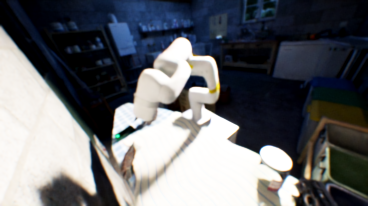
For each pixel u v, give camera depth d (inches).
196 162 17.38
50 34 81.35
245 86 108.96
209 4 157.79
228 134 27.66
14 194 7.32
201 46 182.12
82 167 19.12
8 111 10.96
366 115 37.25
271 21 122.14
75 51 94.96
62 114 25.39
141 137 23.31
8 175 7.59
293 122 64.62
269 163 11.54
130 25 127.53
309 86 94.71
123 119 29.77
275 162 11.62
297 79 103.58
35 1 82.31
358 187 27.55
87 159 23.68
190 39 179.61
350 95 46.33
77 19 98.71
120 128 26.78
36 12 83.74
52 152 13.74
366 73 77.22
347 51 79.13
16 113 11.73
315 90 53.49
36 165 10.31
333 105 42.71
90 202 15.16
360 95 46.07
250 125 66.89
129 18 125.15
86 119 65.14
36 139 12.38
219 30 162.61
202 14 170.48
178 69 14.13
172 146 20.45
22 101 13.97
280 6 113.08
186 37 181.25
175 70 14.47
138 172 17.20
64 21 93.99
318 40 86.79
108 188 25.66
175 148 19.96
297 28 111.53
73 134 24.55
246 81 118.44
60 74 61.85
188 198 13.73
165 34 160.07
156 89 12.50
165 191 14.67
